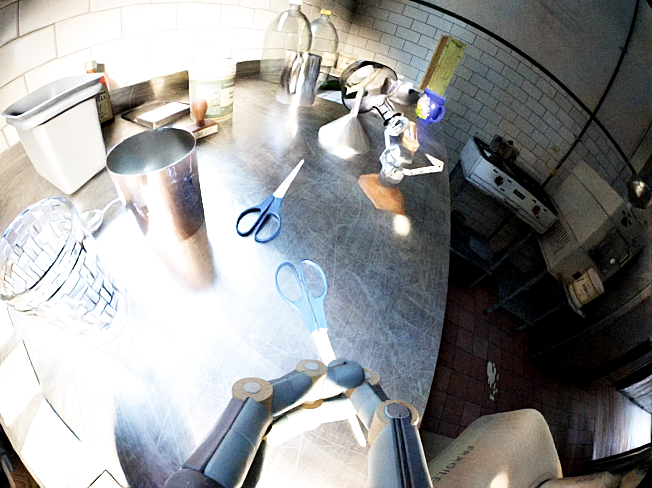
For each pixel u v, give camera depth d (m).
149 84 0.390
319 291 0.211
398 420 0.061
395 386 0.165
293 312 0.192
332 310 0.202
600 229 0.574
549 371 1.007
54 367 0.093
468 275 1.563
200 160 0.300
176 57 0.416
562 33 0.429
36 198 0.179
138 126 0.336
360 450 0.125
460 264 1.622
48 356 0.095
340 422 0.139
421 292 0.236
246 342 0.166
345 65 1.041
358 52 1.172
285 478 0.103
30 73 0.122
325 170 0.347
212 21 0.419
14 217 0.147
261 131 0.391
